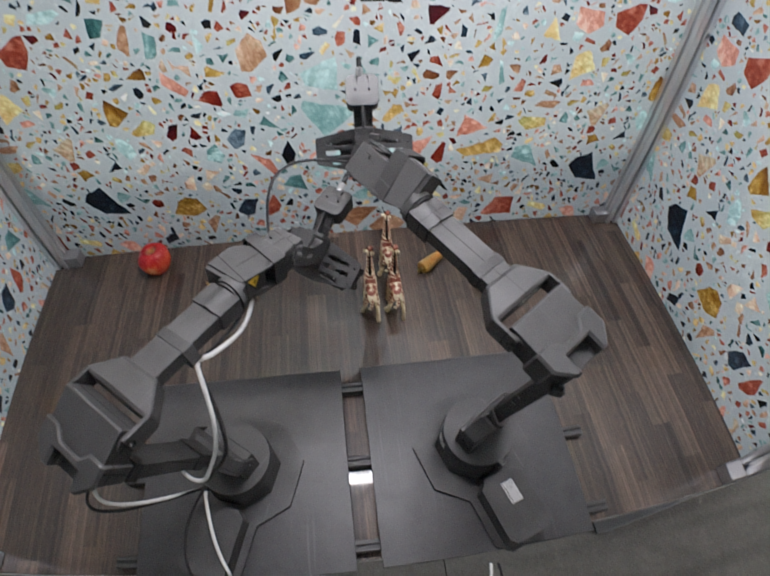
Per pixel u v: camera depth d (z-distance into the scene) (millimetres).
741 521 1347
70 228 1053
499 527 706
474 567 1305
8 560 685
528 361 461
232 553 664
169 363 453
